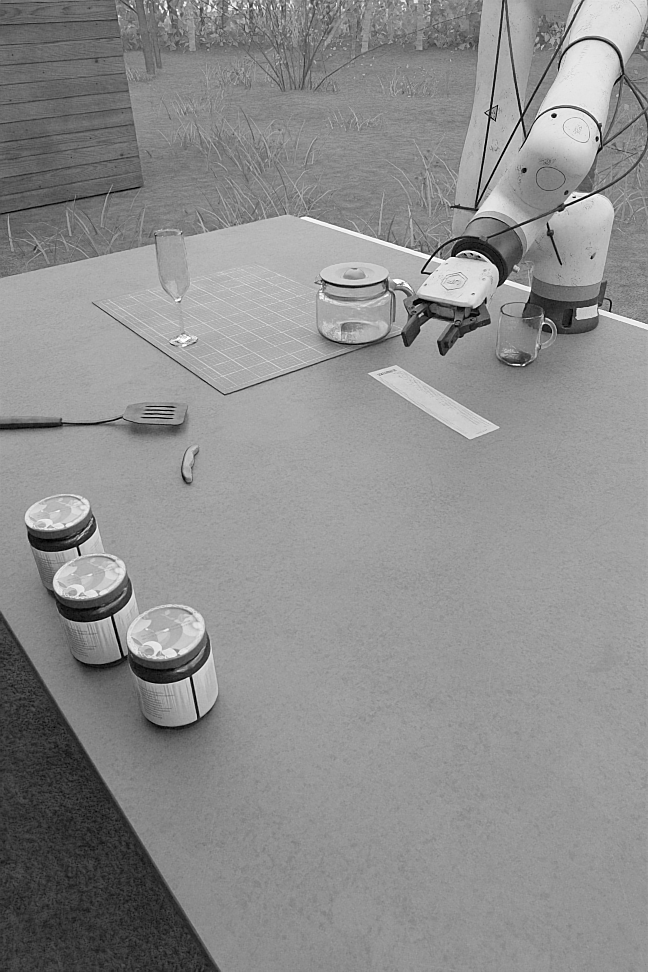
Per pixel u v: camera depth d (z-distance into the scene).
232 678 0.757
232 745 0.690
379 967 0.532
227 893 0.577
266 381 1.325
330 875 0.587
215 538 0.950
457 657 0.774
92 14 5.706
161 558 0.919
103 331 1.536
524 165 1.090
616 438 1.134
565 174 1.058
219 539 0.948
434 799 0.640
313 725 0.707
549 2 1.261
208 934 0.553
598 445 1.119
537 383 1.295
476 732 0.696
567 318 1.470
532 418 1.192
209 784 0.657
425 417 1.202
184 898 0.575
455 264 1.135
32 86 5.633
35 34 5.502
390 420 1.197
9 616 0.839
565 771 0.660
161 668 0.649
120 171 6.365
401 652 0.781
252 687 0.747
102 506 1.015
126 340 1.494
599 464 1.075
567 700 0.725
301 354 1.411
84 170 6.158
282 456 1.112
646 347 1.411
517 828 0.616
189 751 0.686
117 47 5.932
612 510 0.981
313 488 1.040
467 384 1.298
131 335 1.515
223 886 0.582
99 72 5.918
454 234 1.501
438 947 0.542
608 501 0.998
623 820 0.620
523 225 1.144
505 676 0.751
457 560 0.904
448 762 0.670
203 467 1.092
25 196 5.927
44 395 1.298
